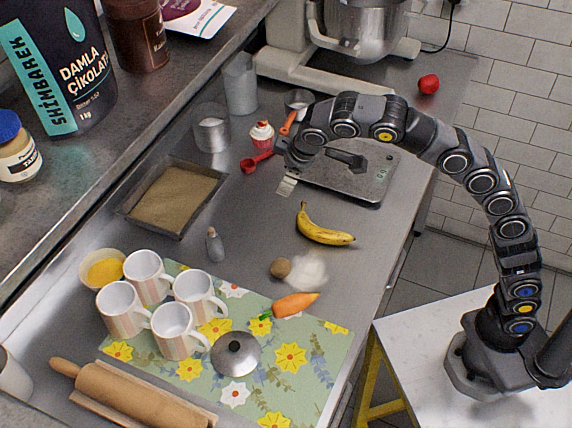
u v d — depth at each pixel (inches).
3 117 31.94
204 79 42.42
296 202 55.59
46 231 31.74
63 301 48.32
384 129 29.04
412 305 88.39
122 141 36.64
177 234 51.05
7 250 30.88
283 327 46.48
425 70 69.84
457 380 48.20
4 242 31.25
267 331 46.25
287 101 64.51
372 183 56.02
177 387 43.19
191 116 58.90
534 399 48.46
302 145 32.74
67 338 46.01
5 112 32.23
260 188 56.88
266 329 46.37
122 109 38.80
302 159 34.04
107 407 41.33
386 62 71.02
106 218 53.60
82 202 33.53
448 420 47.34
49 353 45.14
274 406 42.13
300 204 55.41
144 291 46.15
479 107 77.29
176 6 44.18
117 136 36.97
